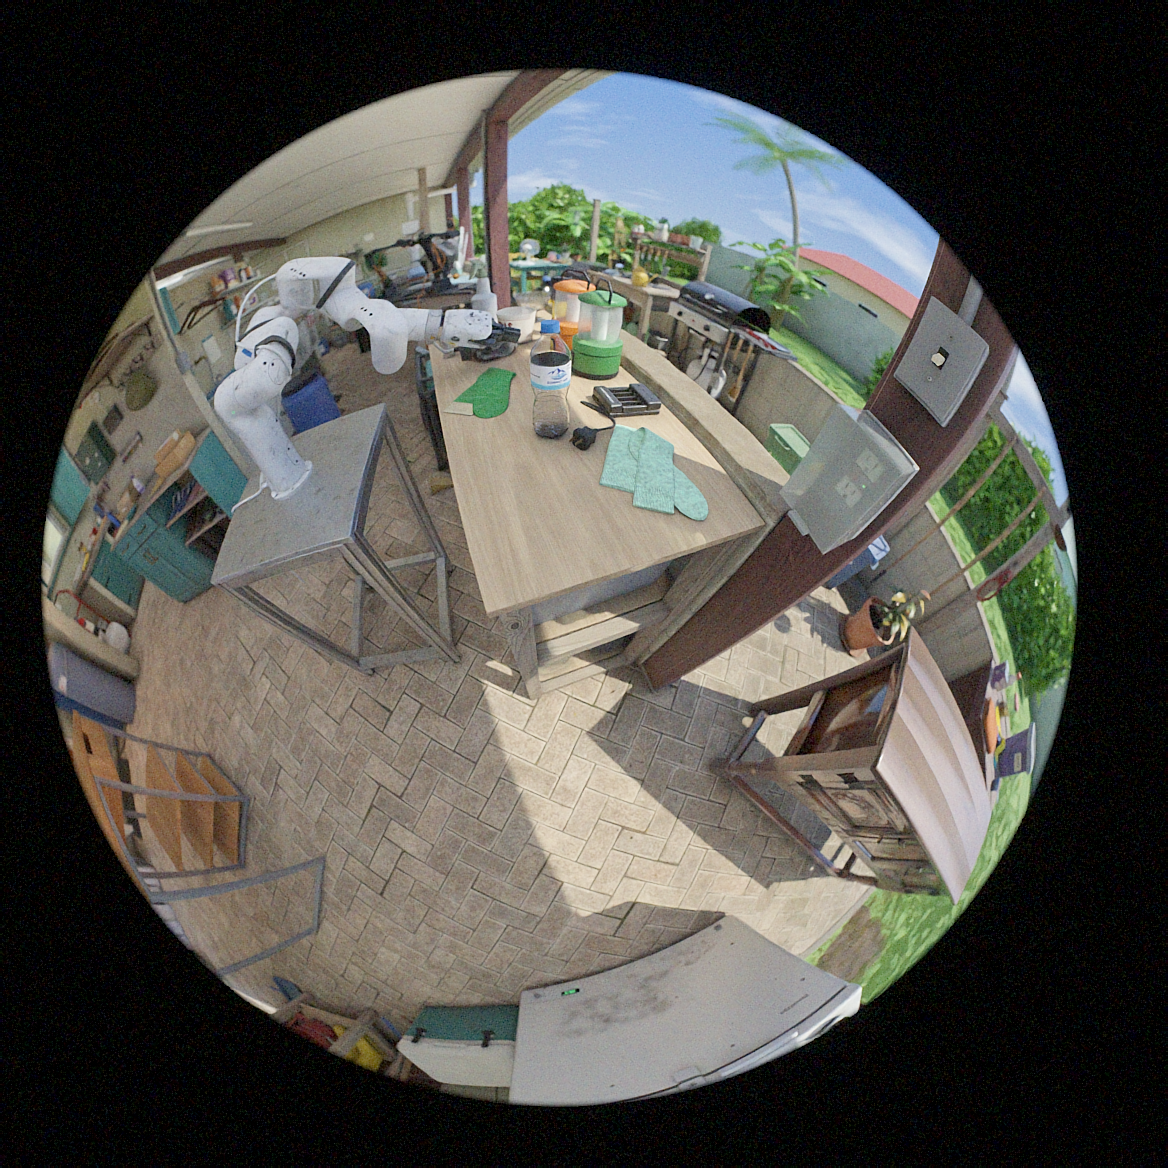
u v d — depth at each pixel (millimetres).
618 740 1128
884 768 308
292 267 243
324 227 1463
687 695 1210
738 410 2085
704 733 1136
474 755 1082
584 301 464
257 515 505
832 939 459
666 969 512
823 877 728
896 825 302
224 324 977
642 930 731
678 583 687
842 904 587
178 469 673
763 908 709
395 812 941
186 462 687
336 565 1431
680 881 839
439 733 1110
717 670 1258
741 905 740
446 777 1034
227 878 496
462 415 542
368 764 1020
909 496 202
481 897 802
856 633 1215
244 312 1105
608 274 2031
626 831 960
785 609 497
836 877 655
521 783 1042
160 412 505
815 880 727
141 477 616
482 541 408
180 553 962
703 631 757
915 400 145
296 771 948
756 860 848
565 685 1156
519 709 1174
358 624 1150
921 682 377
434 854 876
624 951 676
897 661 468
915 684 377
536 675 805
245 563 447
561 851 919
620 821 978
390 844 871
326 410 1722
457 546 1499
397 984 468
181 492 884
